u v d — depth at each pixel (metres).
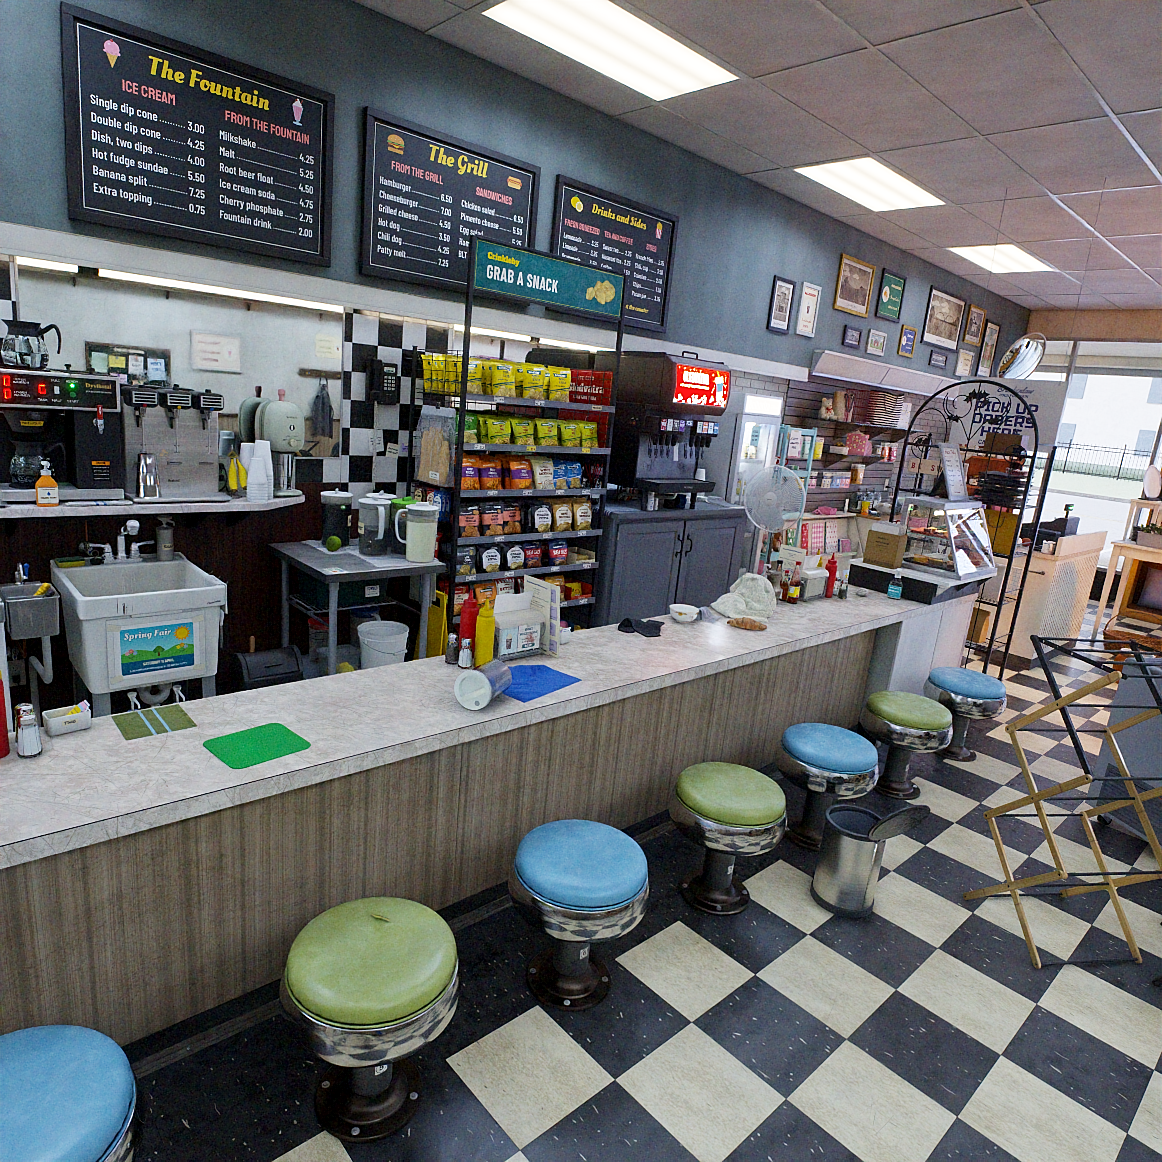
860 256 6.279
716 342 5.312
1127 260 6.196
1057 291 7.775
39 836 1.411
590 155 4.217
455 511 3.839
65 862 1.576
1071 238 5.750
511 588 4.351
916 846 3.110
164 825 1.699
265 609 3.873
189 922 1.794
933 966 2.412
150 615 2.861
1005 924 2.656
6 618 2.593
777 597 3.717
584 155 4.190
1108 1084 2.012
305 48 3.123
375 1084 1.730
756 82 3.614
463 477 3.893
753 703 3.310
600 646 2.834
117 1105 1.267
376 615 3.875
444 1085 1.836
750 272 5.380
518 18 3.228
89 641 2.758
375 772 2.054
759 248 5.384
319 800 1.956
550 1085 1.865
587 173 4.232
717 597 5.481
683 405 4.609
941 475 4.361
